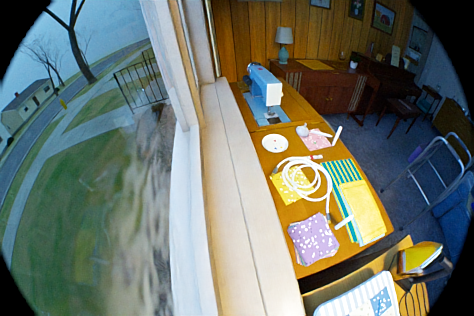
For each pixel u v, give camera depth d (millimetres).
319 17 1157
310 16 1159
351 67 1451
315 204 503
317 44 1433
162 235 170
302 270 383
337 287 316
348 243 403
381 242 944
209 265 304
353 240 402
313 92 1504
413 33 1343
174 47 369
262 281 316
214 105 774
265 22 1233
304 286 482
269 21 1224
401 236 910
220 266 347
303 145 670
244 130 632
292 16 1174
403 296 217
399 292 235
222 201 456
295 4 1060
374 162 1448
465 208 427
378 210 437
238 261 352
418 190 1117
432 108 1737
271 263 340
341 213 465
